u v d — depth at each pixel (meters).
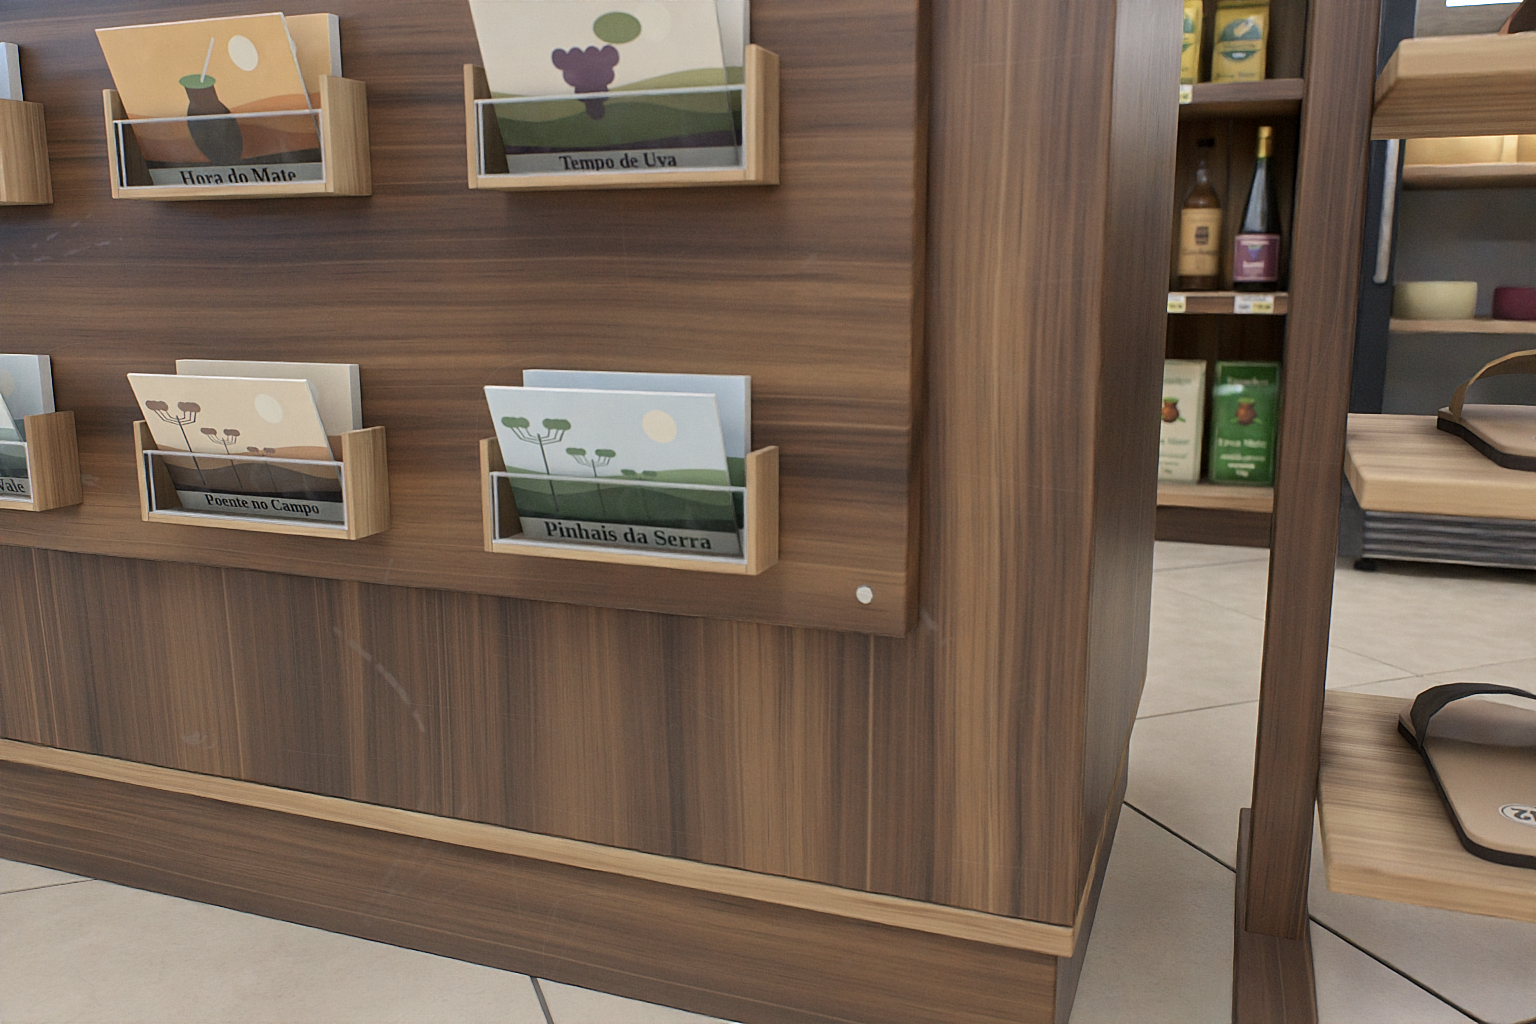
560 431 0.747
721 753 0.829
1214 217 2.424
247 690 0.968
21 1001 0.901
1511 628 1.837
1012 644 0.747
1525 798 0.797
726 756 0.829
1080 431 0.712
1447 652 1.722
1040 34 0.683
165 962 0.952
